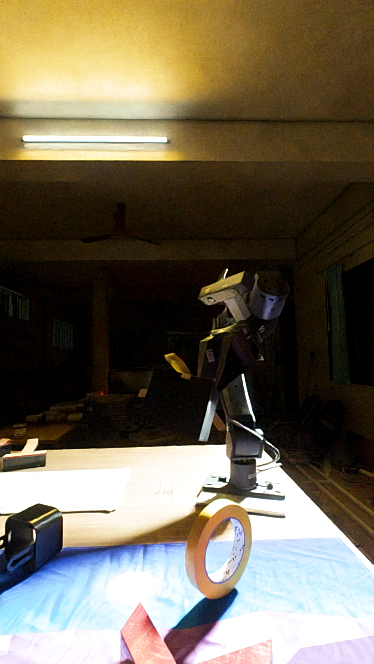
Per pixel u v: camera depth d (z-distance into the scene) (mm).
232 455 708
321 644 343
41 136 2439
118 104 2333
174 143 2474
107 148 2451
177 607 397
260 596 413
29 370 6798
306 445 3719
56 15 1723
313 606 395
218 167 2562
